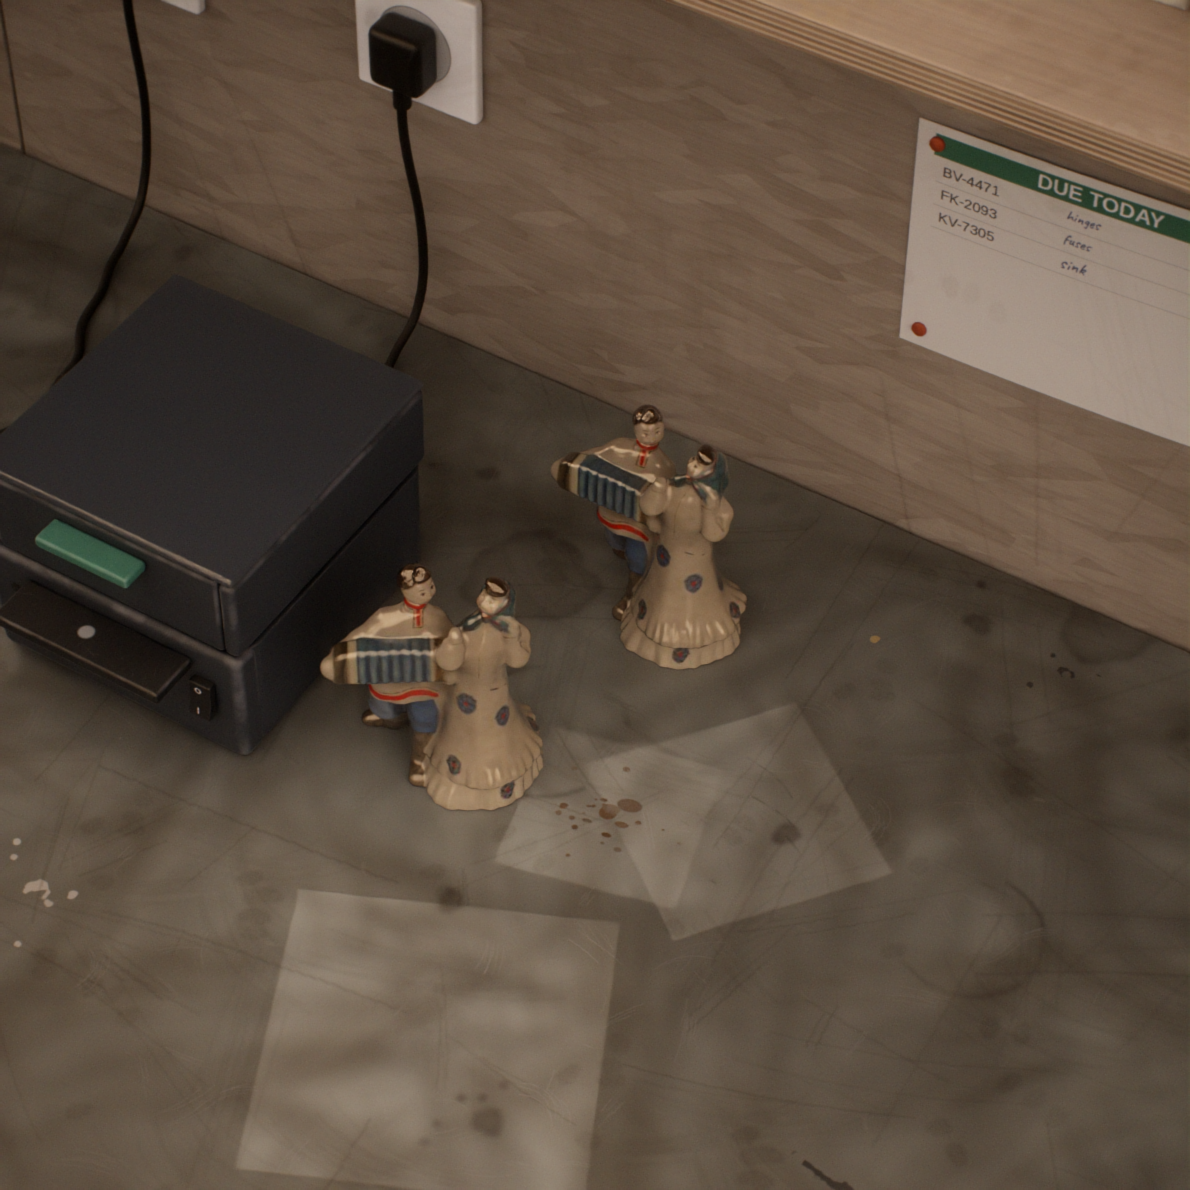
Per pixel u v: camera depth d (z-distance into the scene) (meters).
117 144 1.842
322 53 1.682
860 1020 1.437
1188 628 1.606
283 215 1.799
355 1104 1.397
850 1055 1.423
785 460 1.696
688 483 1.516
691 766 1.548
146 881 1.488
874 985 1.452
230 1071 1.409
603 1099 1.402
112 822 1.514
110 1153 1.376
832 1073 1.415
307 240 1.802
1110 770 1.552
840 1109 1.401
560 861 1.502
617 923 1.475
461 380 1.754
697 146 1.569
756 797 1.534
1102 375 1.513
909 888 1.495
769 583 1.643
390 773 1.541
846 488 1.683
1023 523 1.623
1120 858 1.511
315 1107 1.396
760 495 1.691
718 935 1.471
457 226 1.717
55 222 1.849
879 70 1.136
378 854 1.503
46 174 1.882
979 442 1.600
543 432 1.724
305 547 1.492
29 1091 1.399
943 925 1.479
